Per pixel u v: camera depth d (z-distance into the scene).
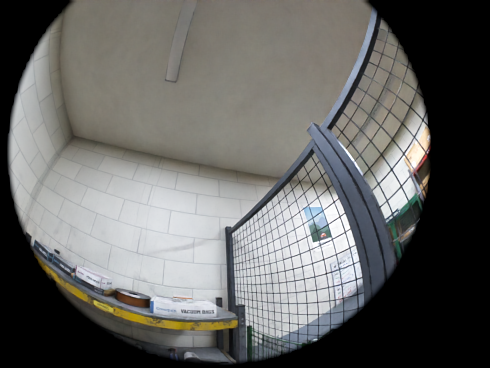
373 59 0.644
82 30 0.508
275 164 1.588
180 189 1.267
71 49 0.581
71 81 0.789
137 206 1.017
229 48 0.823
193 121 1.211
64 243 0.500
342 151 0.322
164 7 0.584
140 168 1.281
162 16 0.630
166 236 0.931
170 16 0.639
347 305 0.477
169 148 1.403
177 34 0.696
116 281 0.538
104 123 1.159
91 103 0.993
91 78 0.835
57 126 0.874
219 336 0.398
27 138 0.439
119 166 1.209
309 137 1.332
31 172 0.509
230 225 1.148
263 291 0.752
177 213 1.096
